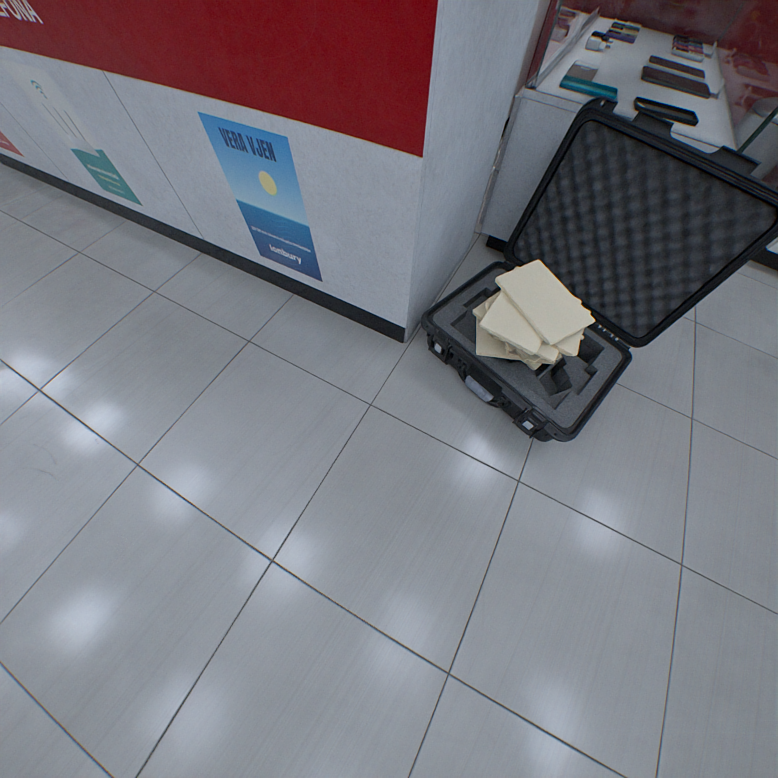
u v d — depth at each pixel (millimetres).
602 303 750
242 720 495
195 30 402
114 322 866
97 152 788
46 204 1122
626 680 543
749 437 791
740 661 559
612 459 746
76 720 478
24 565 578
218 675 521
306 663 538
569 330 596
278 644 549
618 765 486
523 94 681
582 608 596
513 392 670
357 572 611
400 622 575
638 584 619
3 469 660
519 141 764
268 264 852
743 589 619
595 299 760
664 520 682
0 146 1076
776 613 601
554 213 731
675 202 572
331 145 461
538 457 740
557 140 723
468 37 363
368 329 893
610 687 537
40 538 602
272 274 906
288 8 334
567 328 597
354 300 794
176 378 791
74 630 535
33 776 441
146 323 869
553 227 747
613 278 713
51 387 761
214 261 997
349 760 479
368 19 311
